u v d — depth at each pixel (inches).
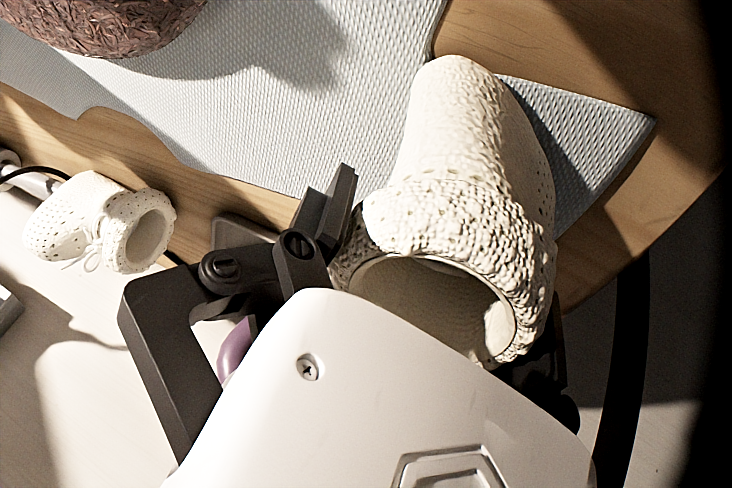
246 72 7.77
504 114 3.36
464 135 3.42
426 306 4.22
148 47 8.29
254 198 10.72
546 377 2.13
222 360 11.07
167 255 17.13
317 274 3.50
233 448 2.21
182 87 9.51
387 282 4.59
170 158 12.28
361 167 7.09
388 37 4.88
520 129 3.30
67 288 20.42
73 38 9.55
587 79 2.37
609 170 2.47
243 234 12.09
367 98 5.96
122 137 13.28
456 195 2.86
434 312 4.09
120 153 14.13
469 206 2.71
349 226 4.11
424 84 4.32
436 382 2.05
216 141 10.03
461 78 3.75
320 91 6.69
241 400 2.49
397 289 4.54
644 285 2.80
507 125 3.30
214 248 13.46
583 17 2.04
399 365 2.23
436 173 3.53
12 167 19.90
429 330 4.02
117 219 12.98
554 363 2.12
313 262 3.60
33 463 16.23
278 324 2.81
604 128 2.36
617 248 2.71
